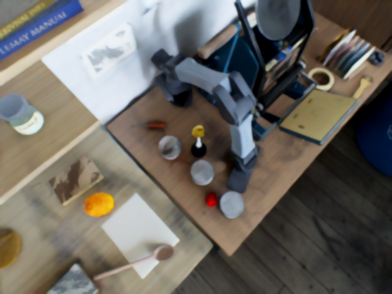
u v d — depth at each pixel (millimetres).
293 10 927
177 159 1183
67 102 748
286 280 1643
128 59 1110
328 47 1302
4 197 650
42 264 933
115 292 894
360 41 1432
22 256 945
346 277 1643
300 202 1831
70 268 926
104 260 934
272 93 1106
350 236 1737
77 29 514
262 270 1668
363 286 1622
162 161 1181
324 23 1488
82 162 1059
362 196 1839
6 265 922
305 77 1268
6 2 468
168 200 1014
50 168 1075
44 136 707
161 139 1169
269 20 880
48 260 938
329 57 1329
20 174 666
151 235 964
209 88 857
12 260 928
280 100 1294
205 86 875
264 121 1250
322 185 1875
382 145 1743
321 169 1922
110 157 1089
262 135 1148
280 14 900
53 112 736
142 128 1249
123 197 1022
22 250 953
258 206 1094
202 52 690
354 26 1447
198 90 1305
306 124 1066
